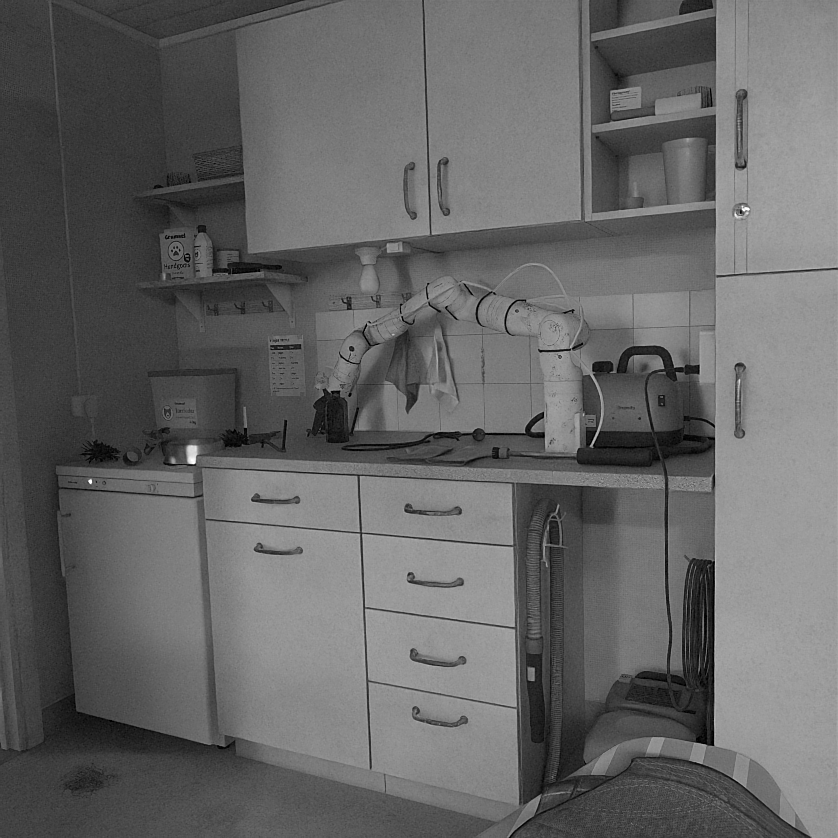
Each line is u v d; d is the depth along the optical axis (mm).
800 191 1430
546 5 1843
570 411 1829
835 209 1408
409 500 1858
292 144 2191
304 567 2014
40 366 2388
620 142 1958
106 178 2604
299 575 2024
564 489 2116
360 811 1986
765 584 1526
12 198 2296
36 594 2385
